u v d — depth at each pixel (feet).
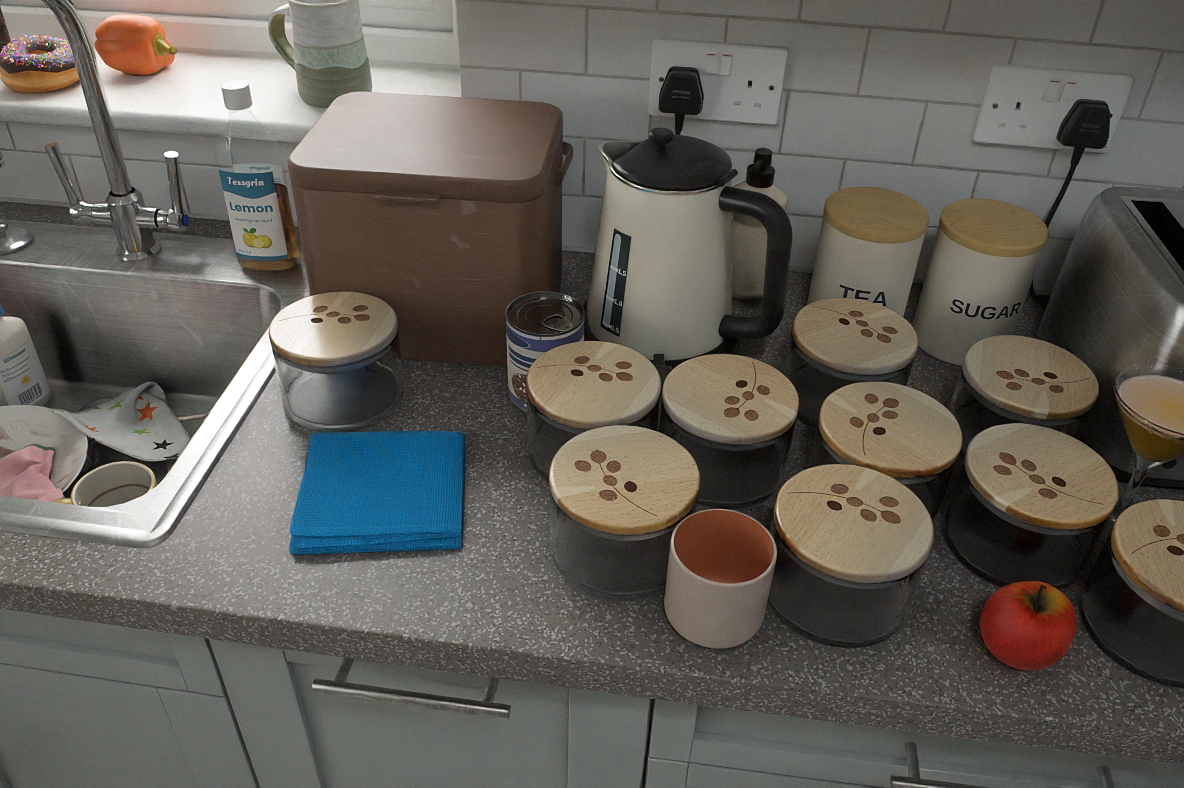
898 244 3.272
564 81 3.650
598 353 3.029
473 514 2.872
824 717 2.485
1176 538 2.467
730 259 3.277
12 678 3.174
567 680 2.535
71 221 4.182
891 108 3.542
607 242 3.204
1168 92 3.369
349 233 3.162
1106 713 2.385
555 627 2.558
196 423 4.017
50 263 3.895
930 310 3.478
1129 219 3.086
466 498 2.923
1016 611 2.393
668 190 2.997
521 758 3.080
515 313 3.144
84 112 3.907
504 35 3.574
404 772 3.230
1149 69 3.332
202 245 4.029
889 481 2.604
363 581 2.663
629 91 3.639
